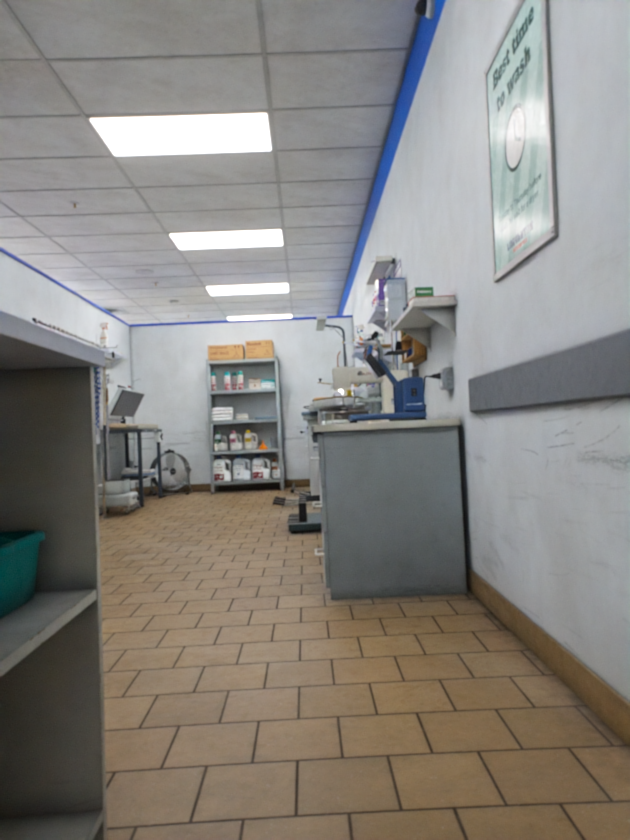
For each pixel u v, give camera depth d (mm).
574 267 1617
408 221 3947
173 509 6429
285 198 5819
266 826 1212
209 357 7984
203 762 1454
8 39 3406
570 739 1487
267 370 8363
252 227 6593
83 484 1122
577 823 1186
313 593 2878
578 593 1686
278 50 3582
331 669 1966
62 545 1118
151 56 3591
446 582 2762
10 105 4054
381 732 1553
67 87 3871
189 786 1360
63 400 1125
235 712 1700
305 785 1341
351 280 8354
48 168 4987
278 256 7723
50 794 1107
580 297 1590
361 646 2158
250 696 1796
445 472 2775
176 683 1917
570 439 1686
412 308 2851
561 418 1738
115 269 7998
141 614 2677
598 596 1570
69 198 5611
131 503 6185
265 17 3300
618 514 1448
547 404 1791
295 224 6560
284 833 1189
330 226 6665
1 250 4857
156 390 8334
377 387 4587
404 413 2891
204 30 3383
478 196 2428
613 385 1397
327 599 2767
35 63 3622
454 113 2736
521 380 1974
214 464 7993
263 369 8363
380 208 5211
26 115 4181
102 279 8455
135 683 1935
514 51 1965
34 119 4235
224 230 6642
